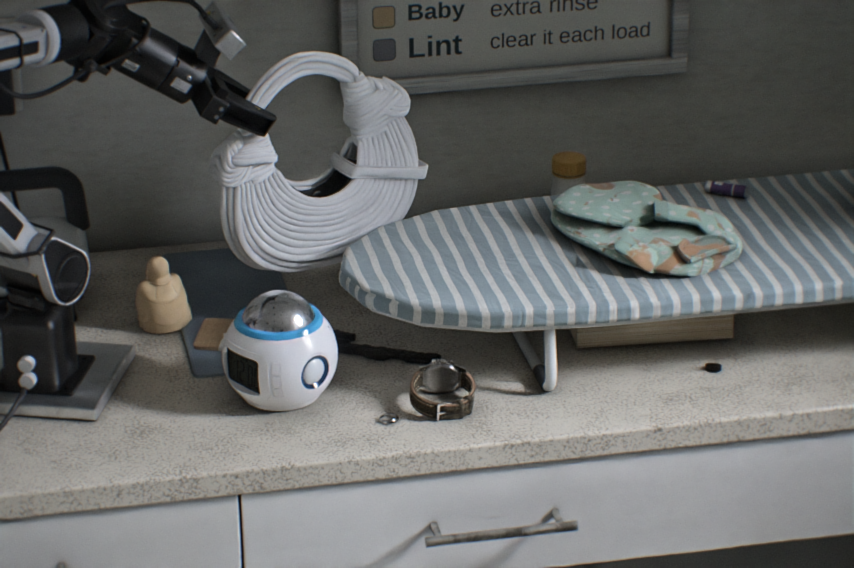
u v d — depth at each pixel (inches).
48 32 100.01
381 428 102.61
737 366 107.23
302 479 100.36
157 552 100.76
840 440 104.79
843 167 125.20
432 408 102.90
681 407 103.94
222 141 118.25
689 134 122.79
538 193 122.56
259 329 102.58
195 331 110.61
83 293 112.78
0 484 98.81
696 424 102.85
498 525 103.32
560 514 103.13
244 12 115.79
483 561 103.91
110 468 99.87
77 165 117.36
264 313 102.65
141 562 100.81
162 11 115.02
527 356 107.57
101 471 99.66
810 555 133.78
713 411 103.60
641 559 131.81
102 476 99.29
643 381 106.09
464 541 101.58
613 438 102.35
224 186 107.63
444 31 117.66
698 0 119.91
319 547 102.11
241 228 108.37
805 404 104.05
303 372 102.61
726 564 132.98
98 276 116.22
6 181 110.52
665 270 104.60
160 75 104.31
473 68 118.72
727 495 104.86
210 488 99.72
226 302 113.24
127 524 99.96
